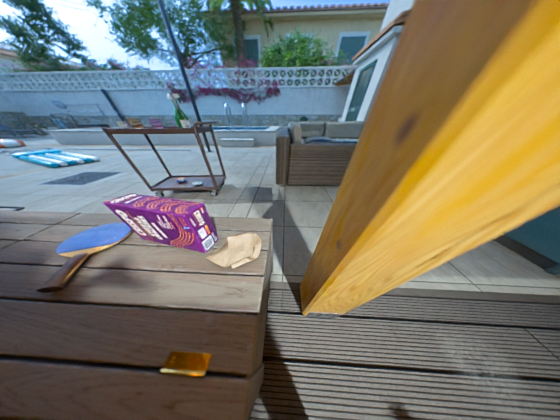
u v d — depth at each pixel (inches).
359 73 142.60
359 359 19.21
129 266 13.61
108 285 12.05
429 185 4.68
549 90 2.94
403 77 5.11
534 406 16.04
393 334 21.43
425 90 4.27
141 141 179.99
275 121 277.47
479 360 19.12
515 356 19.42
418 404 16.20
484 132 3.53
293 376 17.99
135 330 9.47
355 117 146.32
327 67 222.20
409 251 7.64
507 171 4.21
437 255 7.78
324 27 287.48
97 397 7.19
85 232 17.14
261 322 14.66
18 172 88.20
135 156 125.84
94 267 13.76
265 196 59.90
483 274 29.65
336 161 57.79
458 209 5.36
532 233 31.35
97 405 6.99
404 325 22.37
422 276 29.30
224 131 165.54
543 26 2.45
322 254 13.78
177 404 7.00
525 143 3.66
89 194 61.92
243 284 12.09
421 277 29.12
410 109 4.75
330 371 18.30
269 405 16.17
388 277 10.29
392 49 101.43
